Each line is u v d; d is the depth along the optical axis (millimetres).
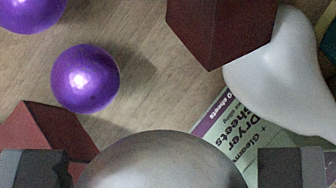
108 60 502
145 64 581
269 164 180
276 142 638
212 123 678
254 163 651
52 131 526
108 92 500
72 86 492
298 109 556
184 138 185
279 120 571
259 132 648
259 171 183
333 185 777
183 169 175
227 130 668
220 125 673
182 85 632
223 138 670
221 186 177
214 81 655
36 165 185
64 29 501
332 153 667
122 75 575
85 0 492
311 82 556
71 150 525
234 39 515
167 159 177
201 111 681
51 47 507
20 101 528
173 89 629
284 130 636
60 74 496
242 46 527
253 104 572
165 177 174
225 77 582
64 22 496
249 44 530
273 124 640
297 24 563
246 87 566
